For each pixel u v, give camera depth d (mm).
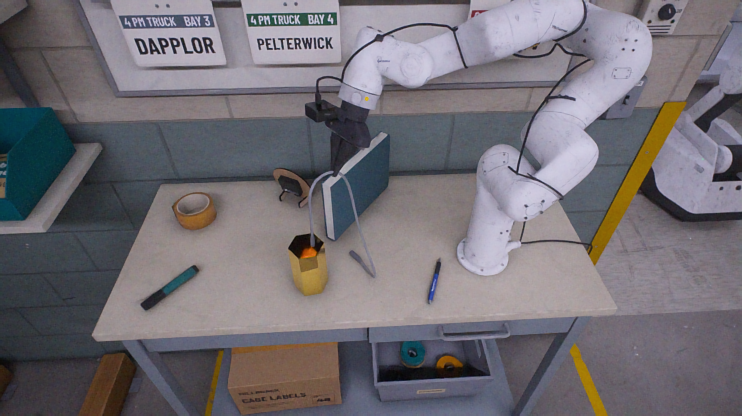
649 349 1985
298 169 1282
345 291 995
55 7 938
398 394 1511
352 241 1109
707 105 2465
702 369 1917
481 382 1447
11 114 1046
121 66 1016
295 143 1219
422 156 1278
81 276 1551
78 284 1581
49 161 1028
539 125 811
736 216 2510
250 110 1138
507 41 728
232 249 1086
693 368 1920
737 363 1939
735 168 2352
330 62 990
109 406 1681
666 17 985
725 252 2419
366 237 1119
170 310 955
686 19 1044
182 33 923
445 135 1232
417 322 955
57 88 1064
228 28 972
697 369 1917
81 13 927
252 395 1432
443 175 1307
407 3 959
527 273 1037
